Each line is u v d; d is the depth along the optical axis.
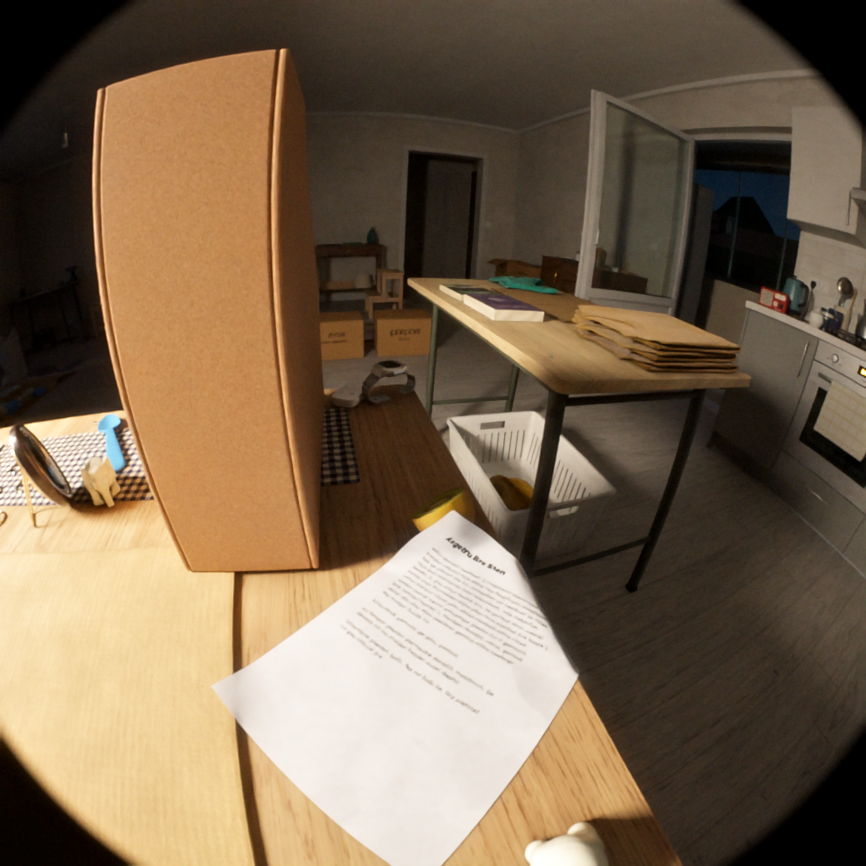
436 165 5.960
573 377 0.584
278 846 0.094
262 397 0.185
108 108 0.094
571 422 2.139
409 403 0.492
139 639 0.173
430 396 1.709
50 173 2.706
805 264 1.467
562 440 1.420
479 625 0.221
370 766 0.139
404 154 4.218
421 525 0.266
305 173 0.226
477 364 2.895
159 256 0.140
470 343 3.378
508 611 0.230
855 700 0.514
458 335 3.591
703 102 1.734
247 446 0.196
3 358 2.319
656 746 0.633
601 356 0.702
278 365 0.181
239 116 0.119
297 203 0.198
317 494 0.294
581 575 1.172
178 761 0.117
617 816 0.108
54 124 1.695
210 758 0.124
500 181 4.694
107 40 0.977
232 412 0.185
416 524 0.270
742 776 0.485
